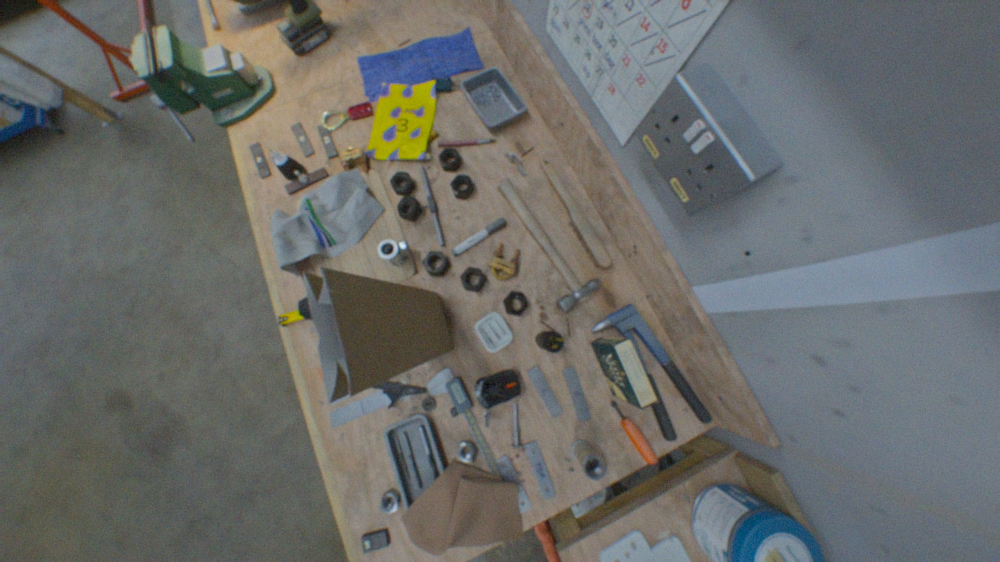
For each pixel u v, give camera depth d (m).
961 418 0.192
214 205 1.524
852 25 0.171
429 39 0.622
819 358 0.280
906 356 0.212
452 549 0.425
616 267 0.521
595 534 0.429
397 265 0.508
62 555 1.161
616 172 0.452
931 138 0.160
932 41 0.144
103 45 1.412
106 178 1.565
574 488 0.443
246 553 1.174
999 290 0.156
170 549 1.174
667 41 0.290
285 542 1.185
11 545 1.165
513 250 0.528
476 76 0.573
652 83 0.329
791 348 0.305
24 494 1.212
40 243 1.480
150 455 1.255
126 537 1.181
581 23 0.391
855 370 0.252
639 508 0.437
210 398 1.310
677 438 0.459
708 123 0.252
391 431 0.453
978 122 0.141
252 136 0.582
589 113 0.468
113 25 1.830
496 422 0.464
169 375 1.332
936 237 0.174
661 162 0.322
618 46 0.351
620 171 0.452
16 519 1.189
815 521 0.359
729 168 0.252
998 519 0.188
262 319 1.390
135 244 1.477
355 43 0.636
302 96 0.604
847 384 0.263
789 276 0.277
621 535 0.429
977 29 0.129
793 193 0.245
